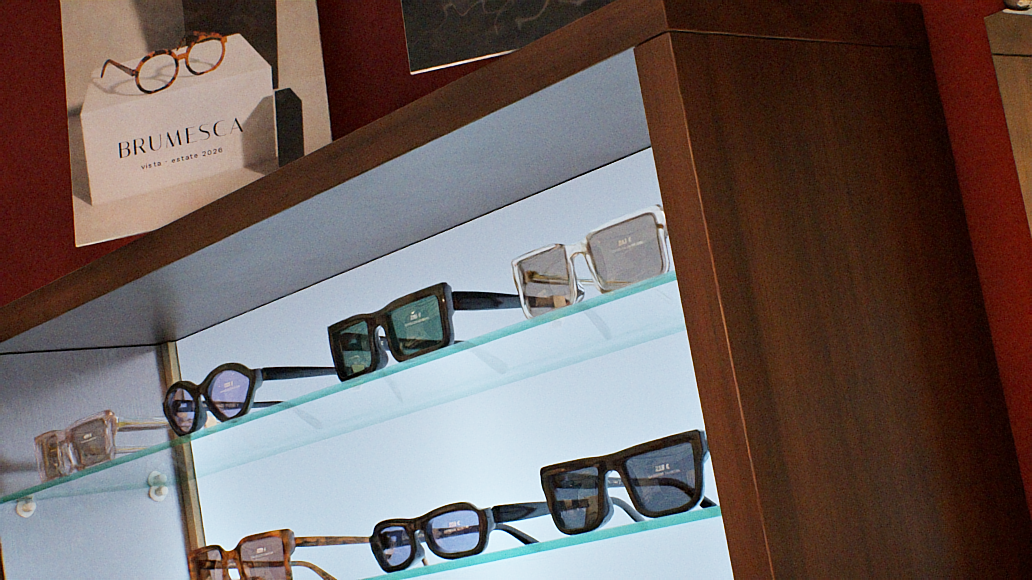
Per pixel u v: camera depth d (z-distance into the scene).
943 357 1.185
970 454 1.180
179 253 1.491
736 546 1.070
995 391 1.210
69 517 1.777
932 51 1.248
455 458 1.562
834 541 1.087
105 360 1.836
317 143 1.513
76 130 1.560
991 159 1.217
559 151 1.353
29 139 2.161
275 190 1.392
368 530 1.652
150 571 1.816
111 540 1.798
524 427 1.498
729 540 1.074
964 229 1.228
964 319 1.207
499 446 1.521
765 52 1.145
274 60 1.543
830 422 1.107
